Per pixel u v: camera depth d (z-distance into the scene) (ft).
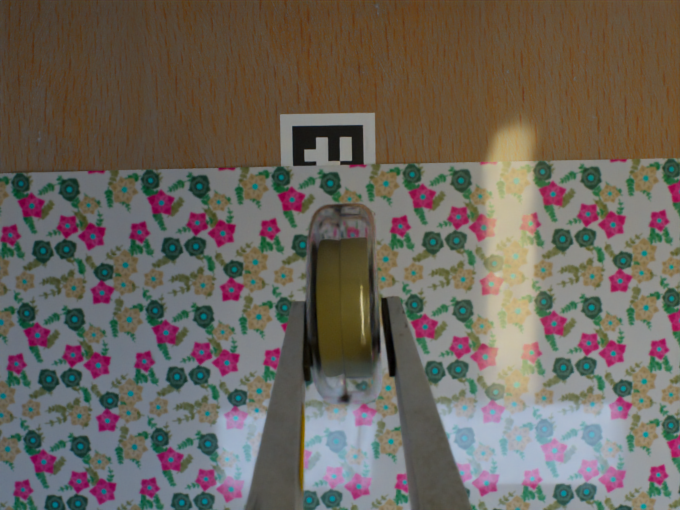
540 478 1.747
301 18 1.697
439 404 1.736
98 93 1.704
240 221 1.712
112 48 1.699
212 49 1.700
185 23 1.697
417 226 1.715
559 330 1.729
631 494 1.750
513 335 1.729
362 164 1.714
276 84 1.705
